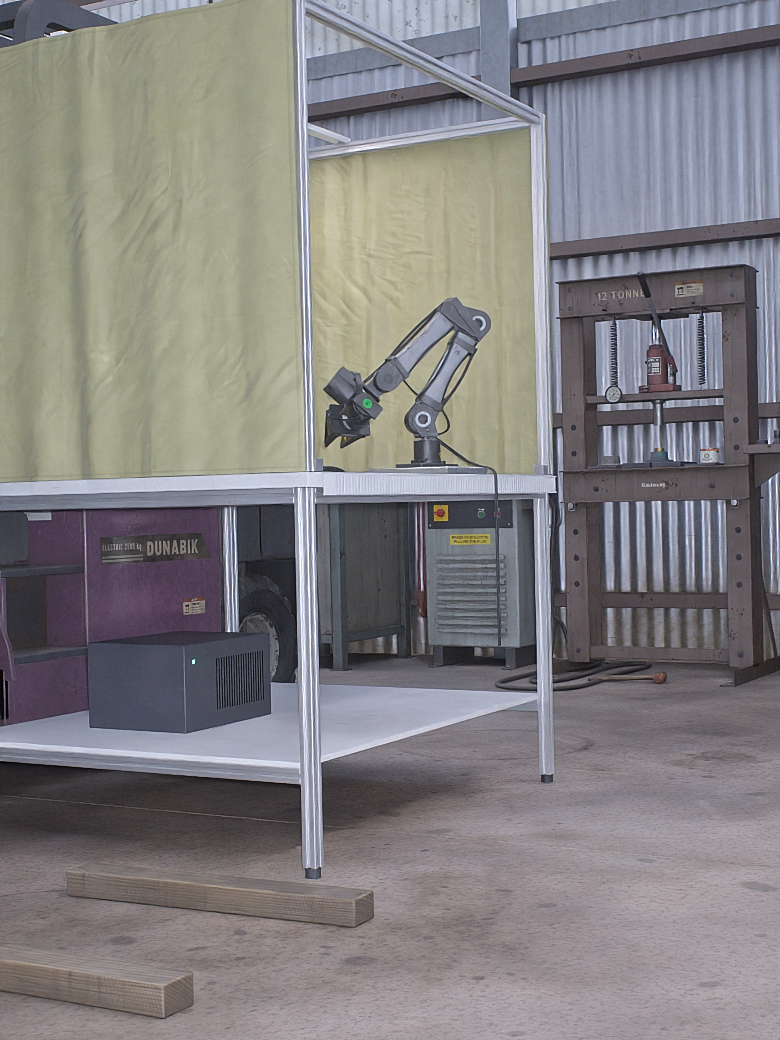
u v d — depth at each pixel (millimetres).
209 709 3621
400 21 7713
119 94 3268
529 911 2814
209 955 2583
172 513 4678
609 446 7213
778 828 3470
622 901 2870
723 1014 2229
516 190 4180
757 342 6875
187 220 3178
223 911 2847
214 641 3643
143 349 3233
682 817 3614
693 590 7032
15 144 3404
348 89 7850
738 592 6327
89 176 3285
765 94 6834
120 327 3270
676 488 6438
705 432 6991
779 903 2830
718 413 6845
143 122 3230
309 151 4437
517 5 7406
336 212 4461
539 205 4098
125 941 2678
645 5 7078
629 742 4750
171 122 3193
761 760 4371
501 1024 2208
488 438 4242
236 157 3132
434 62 3573
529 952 2558
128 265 3258
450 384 4285
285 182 3061
